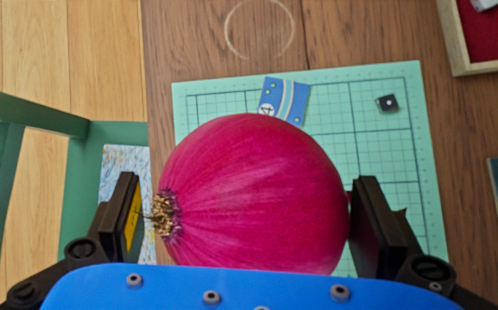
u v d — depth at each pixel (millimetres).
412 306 108
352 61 499
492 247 449
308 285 116
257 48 523
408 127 476
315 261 165
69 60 1366
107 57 1341
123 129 837
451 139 469
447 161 467
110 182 829
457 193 461
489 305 129
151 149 535
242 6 533
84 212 834
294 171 167
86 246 162
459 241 456
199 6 544
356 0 506
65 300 123
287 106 495
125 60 1328
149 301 118
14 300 150
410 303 109
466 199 459
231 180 168
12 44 1414
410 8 493
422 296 110
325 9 512
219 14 537
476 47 469
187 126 526
